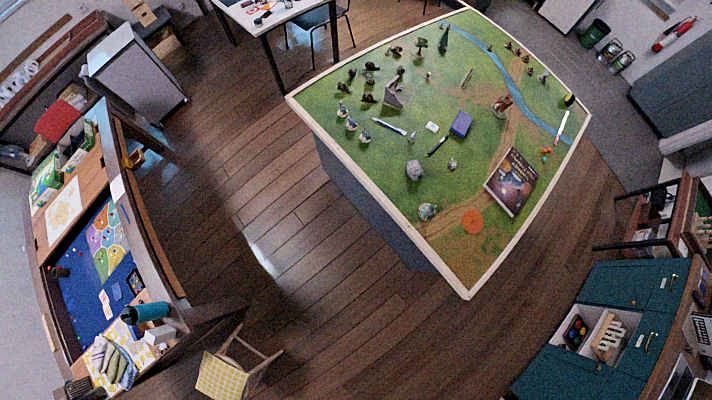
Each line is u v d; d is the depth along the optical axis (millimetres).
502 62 910
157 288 781
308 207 1651
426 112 818
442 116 815
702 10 1055
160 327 691
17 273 1042
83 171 913
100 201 965
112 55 1007
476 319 1468
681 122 1590
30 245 787
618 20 1823
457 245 707
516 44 958
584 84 2080
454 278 675
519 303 1485
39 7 951
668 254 1117
